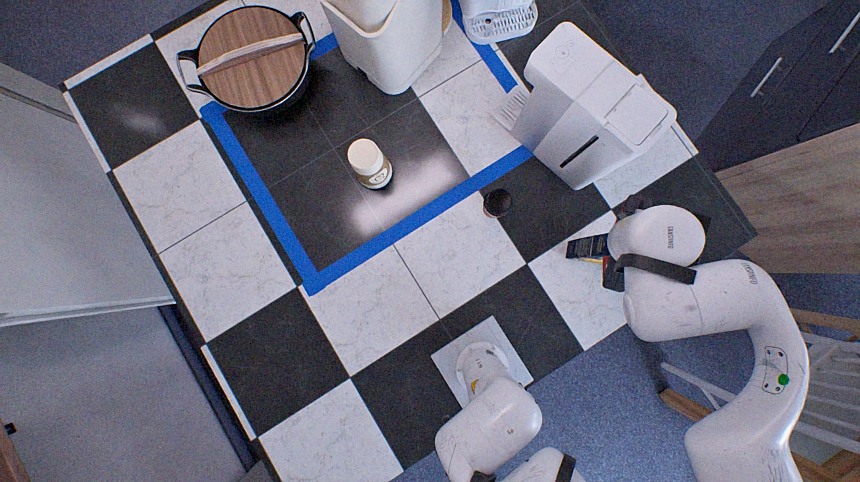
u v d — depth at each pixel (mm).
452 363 805
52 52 1745
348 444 797
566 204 852
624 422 1551
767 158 1020
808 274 1615
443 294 831
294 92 787
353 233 847
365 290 833
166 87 888
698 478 344
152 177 864
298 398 808
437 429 799
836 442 883
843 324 1228
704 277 359
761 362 358
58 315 851
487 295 830
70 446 985
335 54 895
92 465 1006
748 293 339
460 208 852
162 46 900
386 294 831
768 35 1739
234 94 783
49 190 1032
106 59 897
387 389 809
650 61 1727
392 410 804
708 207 850
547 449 485
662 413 1554
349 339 821
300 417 803
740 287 342
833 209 1011
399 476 1531
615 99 596
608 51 893
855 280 1611
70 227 1012
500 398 513
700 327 354
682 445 1539
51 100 1301
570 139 695
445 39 898
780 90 1171
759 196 1154
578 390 1566
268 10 804
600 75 610
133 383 1255
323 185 860
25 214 916
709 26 1745
